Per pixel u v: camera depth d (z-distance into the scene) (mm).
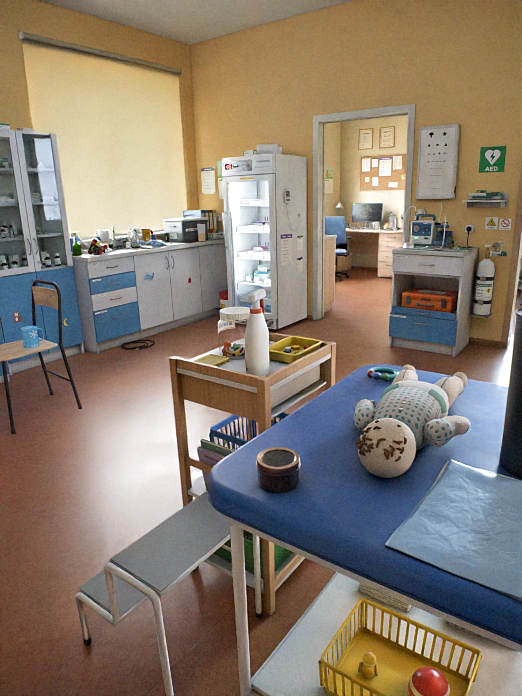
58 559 1817
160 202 5295
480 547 690
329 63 4408
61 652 1424
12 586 1683
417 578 664
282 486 846
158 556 1238
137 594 1381
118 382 3615
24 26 3808
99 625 1521
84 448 2654
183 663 1387
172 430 2842
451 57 3803
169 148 5270
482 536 714
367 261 8641
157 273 4701
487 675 1094
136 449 2633
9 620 1538
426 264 3872
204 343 4529
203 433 2796
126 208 4941
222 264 5460
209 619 1541
